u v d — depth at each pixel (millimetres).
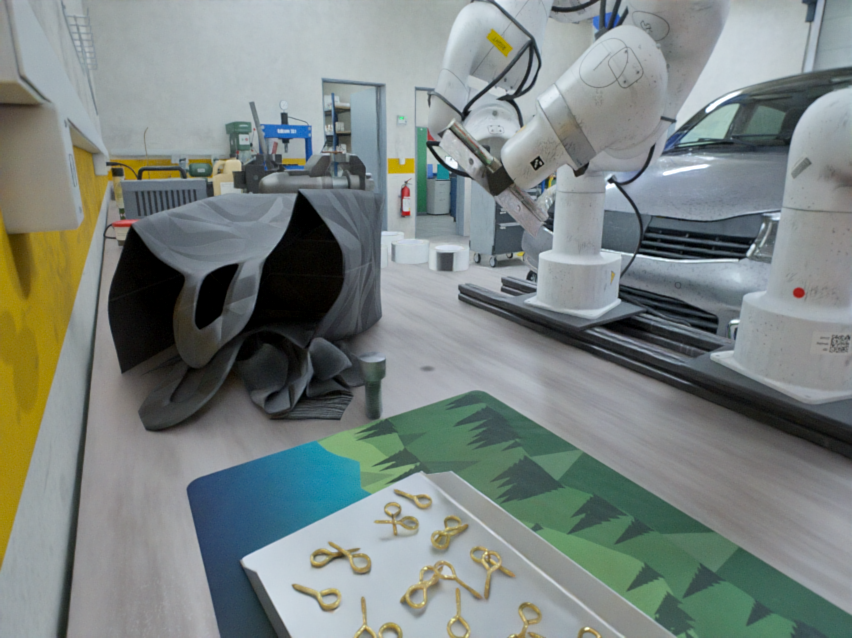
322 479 435
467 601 312
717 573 334
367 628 290
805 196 500
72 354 579
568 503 404
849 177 483
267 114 6087
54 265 545
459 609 302
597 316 762
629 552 353
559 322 752
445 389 613
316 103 6397
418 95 11161
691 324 2082
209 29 5533
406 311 929
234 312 547
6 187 338
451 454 473
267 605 295
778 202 1751
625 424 530
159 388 587
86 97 2344
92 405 569
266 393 580
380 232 866
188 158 5701
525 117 8434
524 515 391
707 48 454
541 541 331
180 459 466
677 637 289
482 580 328
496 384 627
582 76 431
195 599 316
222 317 546
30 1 688
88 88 2903
